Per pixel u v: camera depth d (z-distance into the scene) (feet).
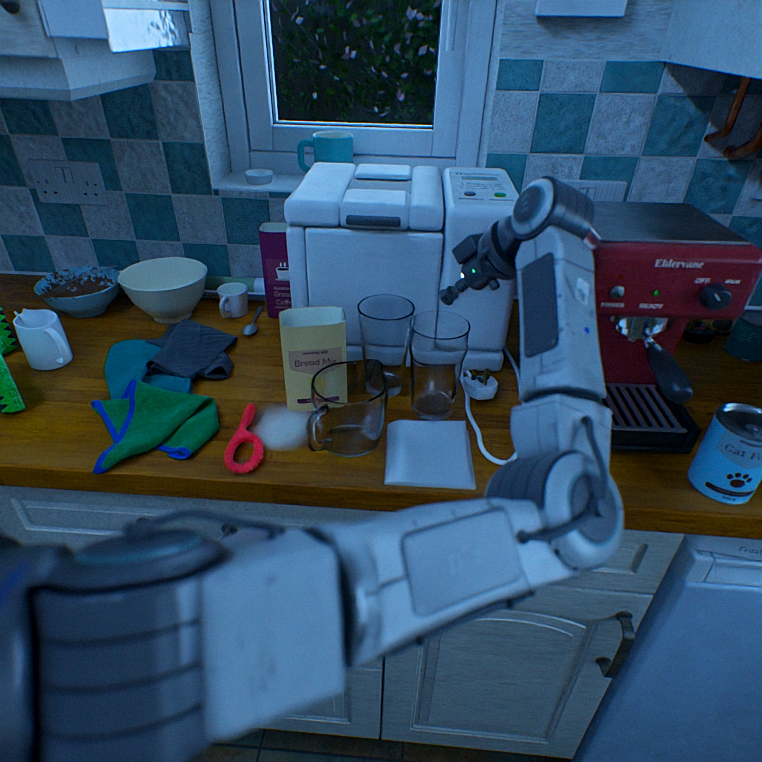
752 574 2.549
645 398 2.617
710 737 3.345
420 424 2.574
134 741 0.787
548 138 3.291
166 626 0.818
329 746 4.135
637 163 3.338
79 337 3.309
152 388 2.666
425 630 1.123
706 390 2.944
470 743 3.644
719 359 3.217
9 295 3.775
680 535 2.377
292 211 2.580
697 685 3.039
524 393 1.669
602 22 2.972
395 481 2.303
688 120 3.183
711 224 2.215
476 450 2.502
